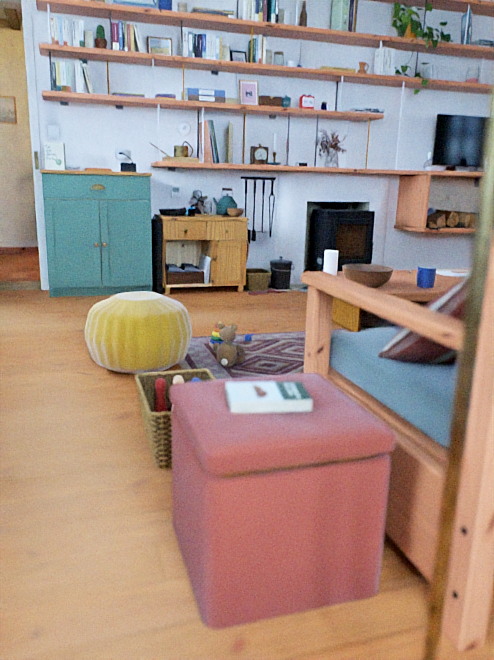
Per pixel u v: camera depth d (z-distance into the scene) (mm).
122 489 1648
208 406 1235
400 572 1327
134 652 1084
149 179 4214
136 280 4370
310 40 4650
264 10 4271
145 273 4377
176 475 1372
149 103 4195
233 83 4574
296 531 1136
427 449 1276
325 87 4807
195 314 3819
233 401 1201
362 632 1147
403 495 1288
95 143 4377
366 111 4696
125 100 4118
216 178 4720
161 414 1686
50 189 4029
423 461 1213
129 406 2248
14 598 1214
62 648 1089
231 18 4198
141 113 4422
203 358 2861
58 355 2865
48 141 4276
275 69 4384
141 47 4086
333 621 1173
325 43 4716
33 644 1097
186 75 4453
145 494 1625
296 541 1143
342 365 1664
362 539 1193
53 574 1290
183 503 1298
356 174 4979
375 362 1515
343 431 1143
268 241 4993
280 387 1290
